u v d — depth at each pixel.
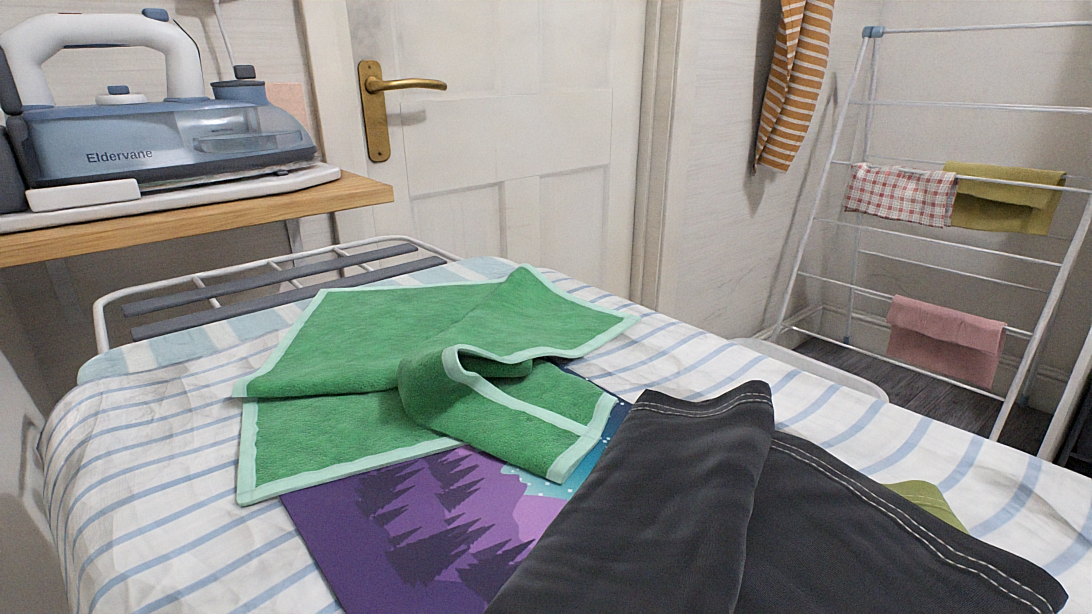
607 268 1.510
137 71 0.707
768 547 0.169
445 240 1.168
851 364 2.074
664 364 0.350
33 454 0.530
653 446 0.233
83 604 0.207
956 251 1.864
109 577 0.206
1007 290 1.785
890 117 1.909
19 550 0.391
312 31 0.803
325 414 0.298
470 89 1.107
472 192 1.183
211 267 0.829
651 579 0.164
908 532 0.177
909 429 0.283
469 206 1.182
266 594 0.201
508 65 1.133
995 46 1.654
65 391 0.762
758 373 0.336
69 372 0.759
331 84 0.841
